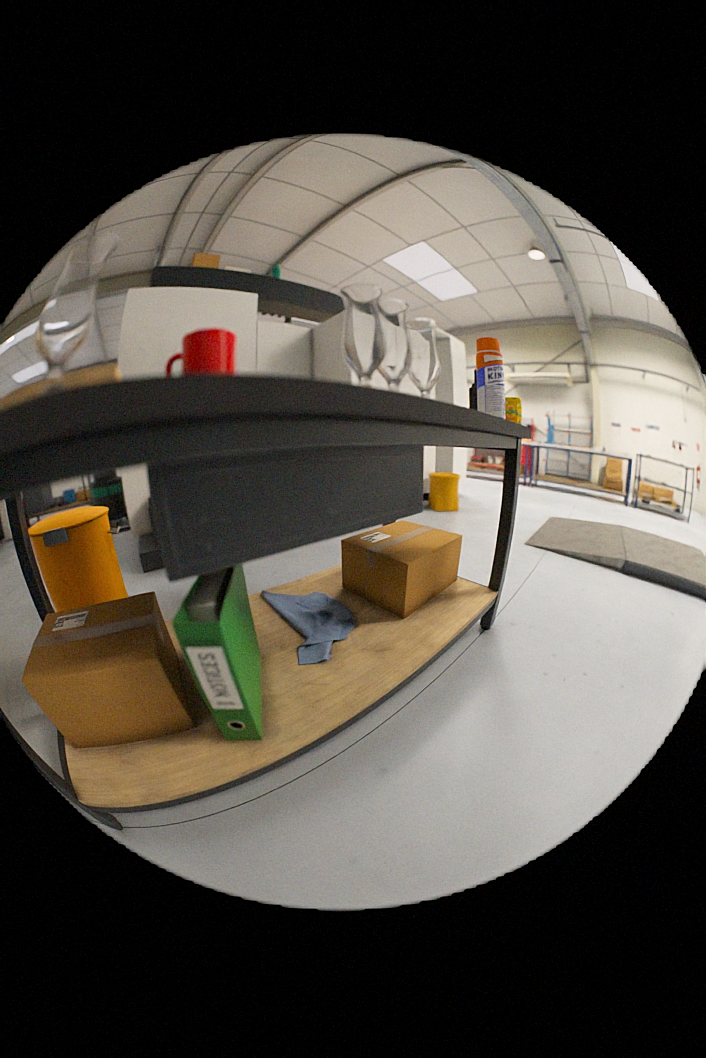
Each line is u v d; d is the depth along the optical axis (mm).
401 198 2137
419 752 554
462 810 357
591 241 1150
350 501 507
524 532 2169
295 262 4222
